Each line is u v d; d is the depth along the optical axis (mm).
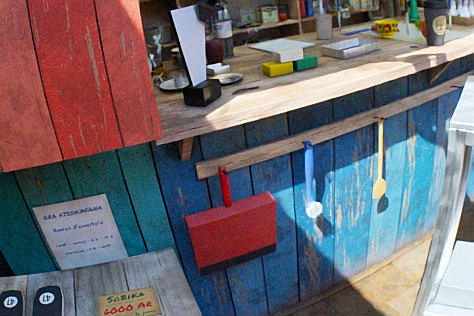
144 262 779
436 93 1241
